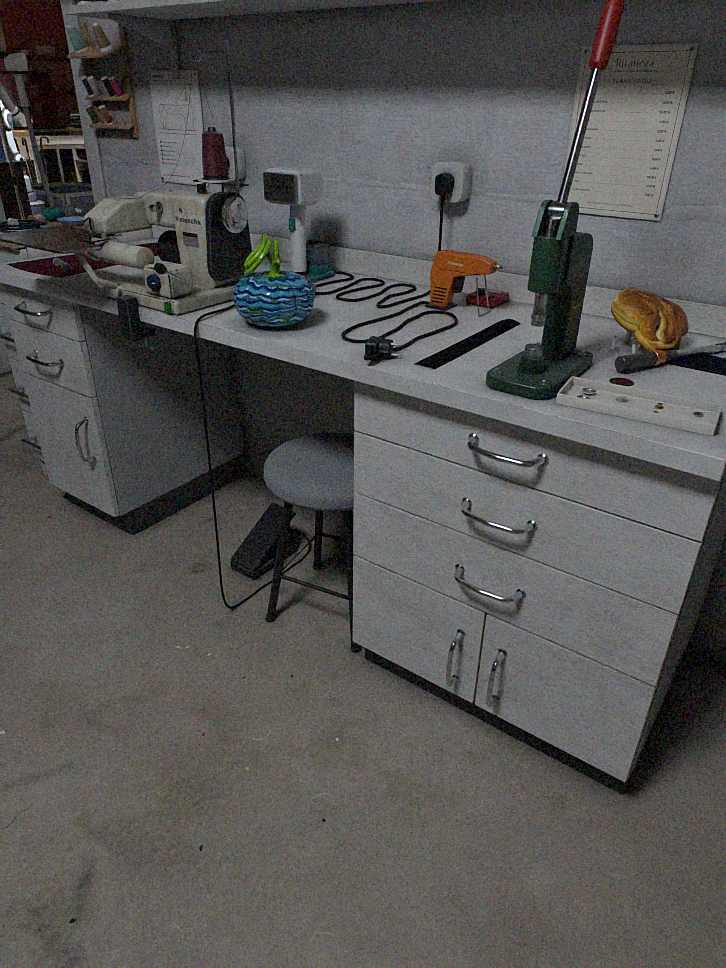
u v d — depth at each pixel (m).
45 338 1.887
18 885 1.190
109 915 1.149
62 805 1.326
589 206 1.442
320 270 1.768
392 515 1.363
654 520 1.037
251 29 1.761
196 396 2.182
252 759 1.424
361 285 1.730
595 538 1.110
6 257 2.002
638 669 1.161
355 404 1.304
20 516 2.231
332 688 1.598
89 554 2.052
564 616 1.210
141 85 2.063
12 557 2.033
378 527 1.401
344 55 1.638
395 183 1.691
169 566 2.005
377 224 1.769
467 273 1.472
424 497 1.294
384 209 1.739
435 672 1.474
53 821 1.296
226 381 2.272
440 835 1.282
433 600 1.390
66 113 10.976
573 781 1.388
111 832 1.278
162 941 1.115
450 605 1.367
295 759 1.425
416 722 1.514
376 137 1.674
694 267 1.375
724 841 1.279
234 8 1.620
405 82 1.575
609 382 1.152
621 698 1.207
